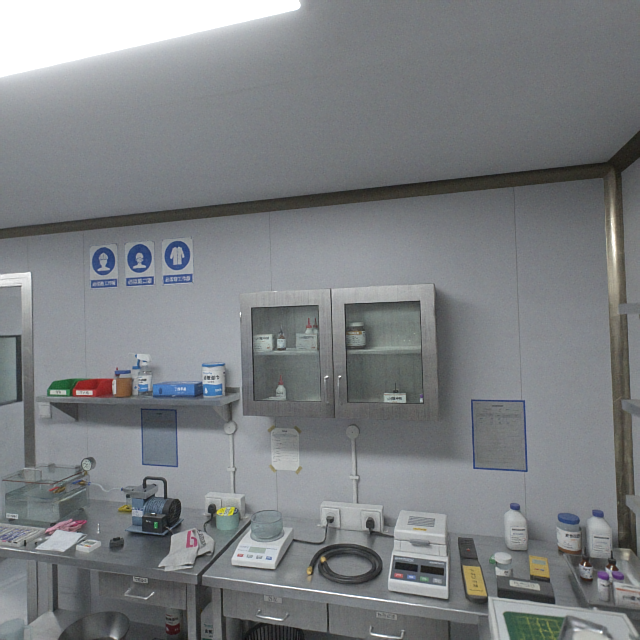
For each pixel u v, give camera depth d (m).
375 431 2.187
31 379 2.751
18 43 0.987
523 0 0.912
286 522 2.195
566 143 1.673
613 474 1.913
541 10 0.944
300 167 1.846
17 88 1.186
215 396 2.249
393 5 0.916
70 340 2.682
